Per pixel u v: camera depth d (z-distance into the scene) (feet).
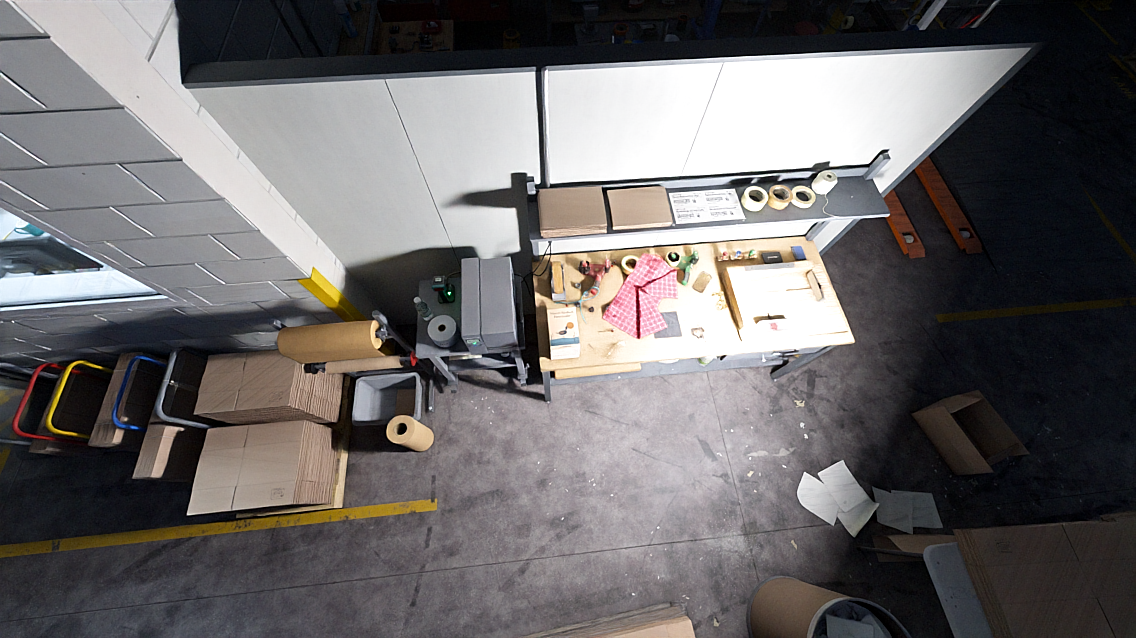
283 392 7.870
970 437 10.048
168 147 4.460
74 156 4.433
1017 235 12.429
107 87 3.837
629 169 6.616
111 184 4.819
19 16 3.249
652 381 10.484
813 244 8.748
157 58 4.393
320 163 5.894
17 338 7.915
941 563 6.825
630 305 8.064
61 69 3.631
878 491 9.504
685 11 15.694
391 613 8.396
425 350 7.962
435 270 8.742
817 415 10.210
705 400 10.311
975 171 13.232
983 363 10.853
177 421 7.830
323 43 8.171
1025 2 17.447
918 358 10.876
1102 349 11.081
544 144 5.899
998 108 14.457
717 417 10.143
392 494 9.299
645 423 10.051
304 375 8.349
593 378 9.741
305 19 7.551
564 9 15.602
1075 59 16.083
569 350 7.233
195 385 8.819
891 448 9.919
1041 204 12.828
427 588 8.583
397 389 10.264
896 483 9.597
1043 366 10.850
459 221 7.364
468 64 4.901
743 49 5.111
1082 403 10.462
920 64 5.411
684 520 9.196
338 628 8.278
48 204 4.995
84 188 4.832
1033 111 14.832
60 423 8.438
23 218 5.152
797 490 9.495
